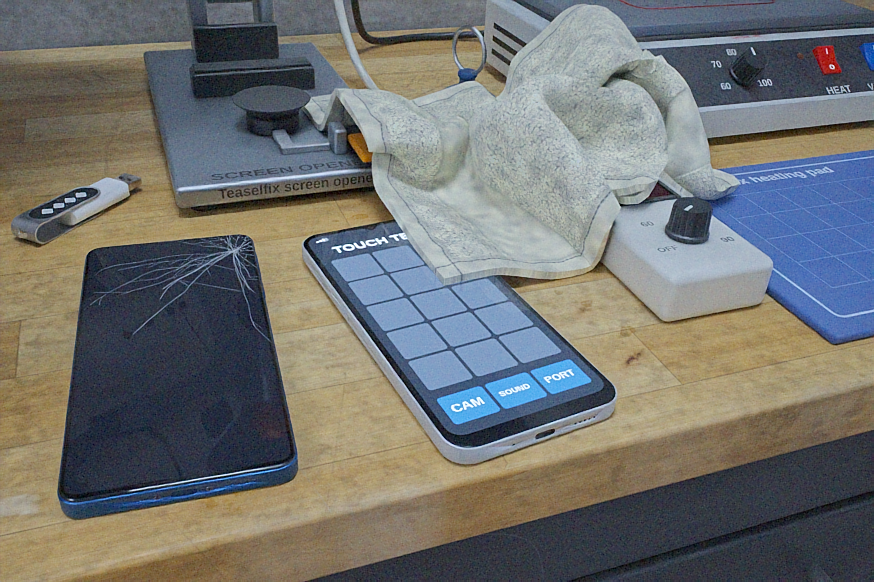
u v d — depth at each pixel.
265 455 0.277
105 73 0.623
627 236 0.387
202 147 0.469
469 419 0.296
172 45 0.691
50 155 0.493
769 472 0.402
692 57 0.550
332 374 0.329
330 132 0.468
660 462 0.318
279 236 0.422
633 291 0.387
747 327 0.371
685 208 0.375
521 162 0.411
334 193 0.467
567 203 0.399
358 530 0.277
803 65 0.574
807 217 0.458
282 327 0.354
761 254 0.375
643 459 0.313
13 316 0.352
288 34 0.738
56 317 0.353
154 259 0.377
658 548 0.403
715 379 0.337
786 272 0.405
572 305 0.380
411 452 0.293
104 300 0.348
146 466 0.270
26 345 0.336
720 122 0.545
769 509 0.421
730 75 0.551
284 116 0.486
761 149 0.554
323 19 0.742
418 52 0.707
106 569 0.247
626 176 0.409
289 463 0.275
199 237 0.417
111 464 0.270
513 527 0.353
